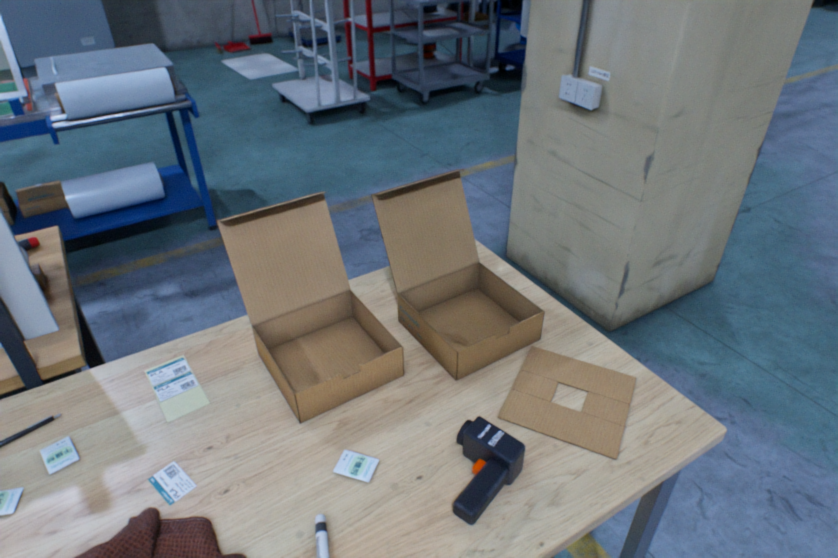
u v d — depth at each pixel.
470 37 5.541
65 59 2.825
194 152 2.966
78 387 1.071
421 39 4.594
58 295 1.375
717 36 1.864
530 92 2.432
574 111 2.250
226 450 0.951
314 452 0.946
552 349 1.144
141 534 0.788
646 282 2.430
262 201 3.513
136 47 3.010
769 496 1.826
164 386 1.069
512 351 1.131
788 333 2.466
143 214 3.021
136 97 2.539
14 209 3.034
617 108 2.066
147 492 0.887
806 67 5.771
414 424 0.992
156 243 3.122
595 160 2.235
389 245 1.156
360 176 3.790
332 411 1.018
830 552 1.674
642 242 2.252
